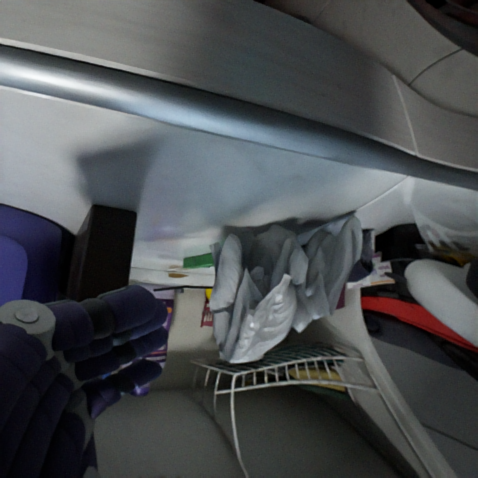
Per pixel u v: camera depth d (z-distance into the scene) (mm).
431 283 276
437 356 393
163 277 410
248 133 80
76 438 61
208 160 97
